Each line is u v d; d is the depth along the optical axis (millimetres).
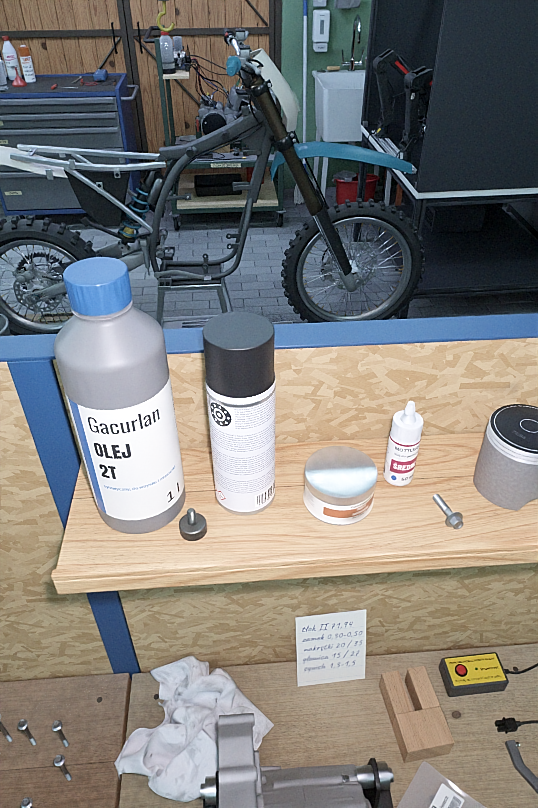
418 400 636
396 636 942
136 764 793
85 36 4282
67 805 802
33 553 748
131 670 939
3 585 784
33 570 769
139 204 2601
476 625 939
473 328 598
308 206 2591
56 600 814
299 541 551
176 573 526
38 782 823
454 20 2395
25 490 677
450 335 588
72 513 578
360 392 623
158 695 913
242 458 526
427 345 592
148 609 844
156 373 464
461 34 2429
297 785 693
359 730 874
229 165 4050
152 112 4648
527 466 542
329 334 590
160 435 497
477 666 916
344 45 4351
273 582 826
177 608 848
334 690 919
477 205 3701
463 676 902
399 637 945
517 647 971
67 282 419
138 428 477
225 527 564
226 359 462
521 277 3276
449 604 895
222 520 570
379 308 3064
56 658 908
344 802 664
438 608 900
